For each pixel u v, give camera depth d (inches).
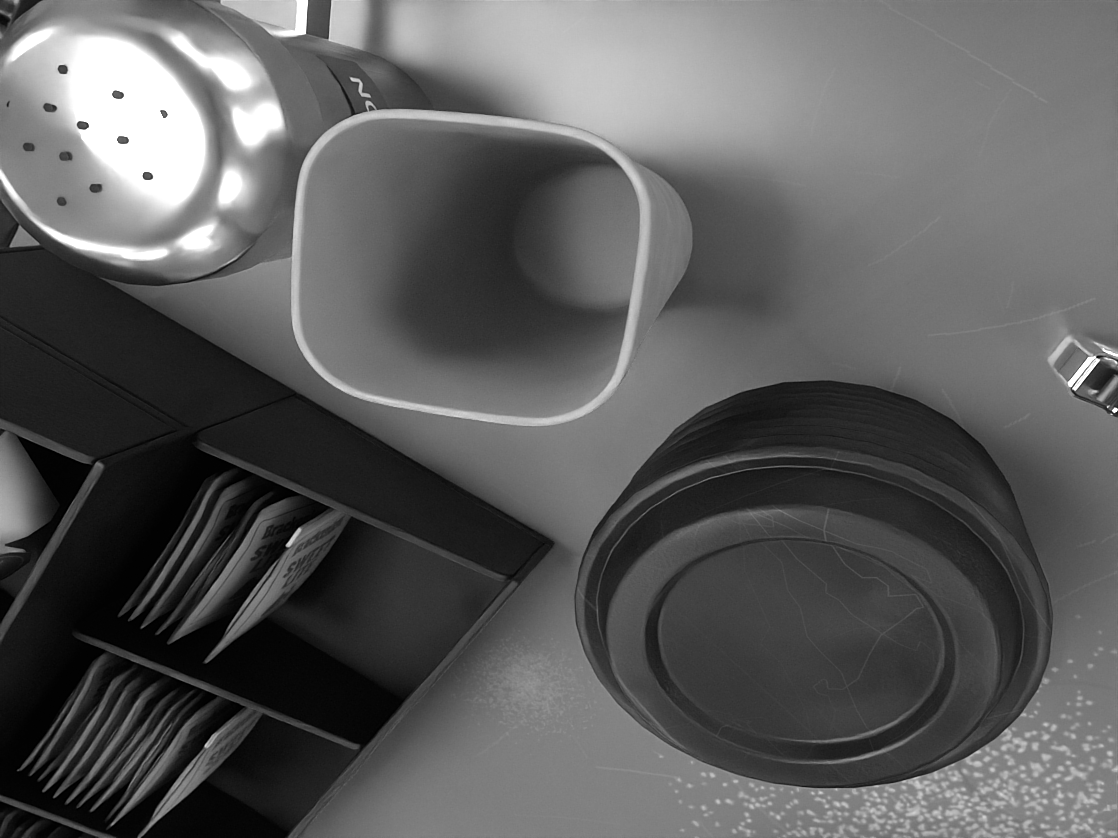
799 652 8.66
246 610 11.51
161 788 14.30
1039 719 11.55
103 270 8.54
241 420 11.34
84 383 10.49
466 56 10.84
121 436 9.98
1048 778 11.74
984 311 10.36
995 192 9.99
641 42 10.37
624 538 9.10
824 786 8.81
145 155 7.79
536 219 11.08
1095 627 11.07
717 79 10.30
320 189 7.71
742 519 8.23
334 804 14.51
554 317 10.82
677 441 10.34
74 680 13.63
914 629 8.36
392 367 8.51
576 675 12.87
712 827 13.07
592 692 12.89
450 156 8.90
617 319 10.67
